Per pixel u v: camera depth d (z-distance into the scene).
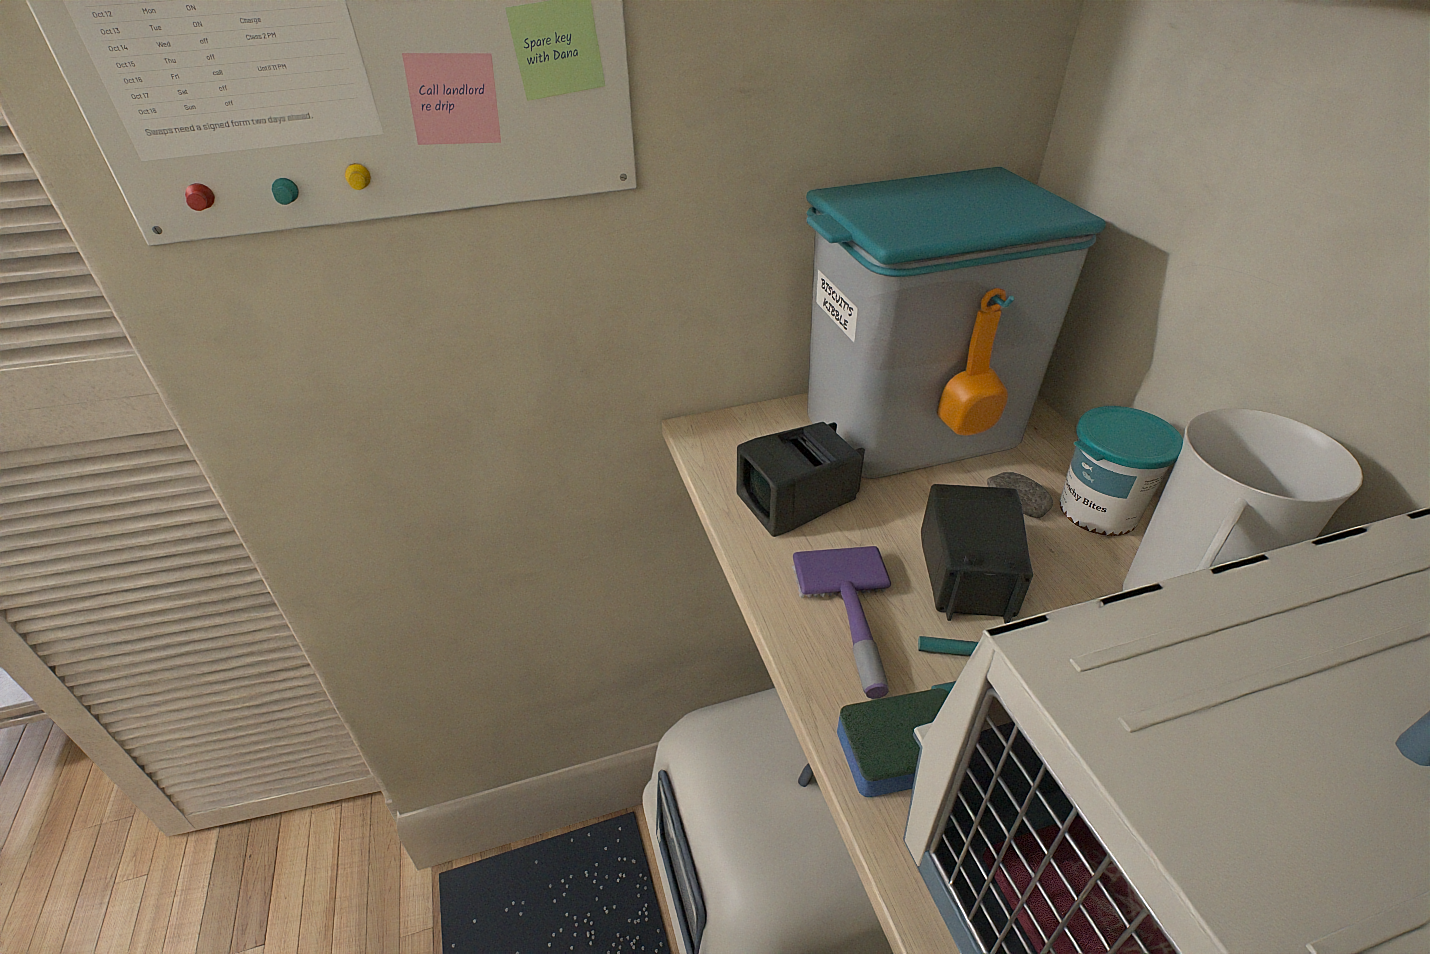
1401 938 0.283
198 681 1.267
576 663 1.245
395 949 1.347
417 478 0.943
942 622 0.727
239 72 0.640
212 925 1.382
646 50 0.730
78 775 1.615
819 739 0.633
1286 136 0.652
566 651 1.220
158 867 1.464
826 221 0.772
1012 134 0.900
